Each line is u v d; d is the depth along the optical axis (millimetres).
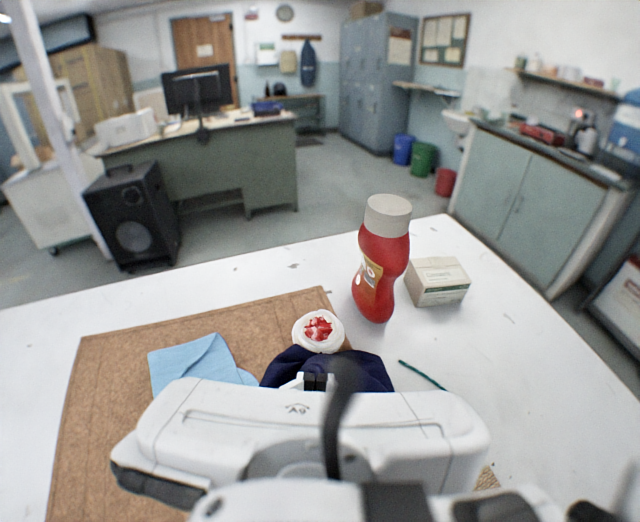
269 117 1563
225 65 1375
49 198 1365
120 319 363
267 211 2115
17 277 1451
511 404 255
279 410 134
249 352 331
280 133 1661
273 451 97
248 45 3046
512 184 1412
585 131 1015
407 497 52
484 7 1441
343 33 2933
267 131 1623
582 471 168
